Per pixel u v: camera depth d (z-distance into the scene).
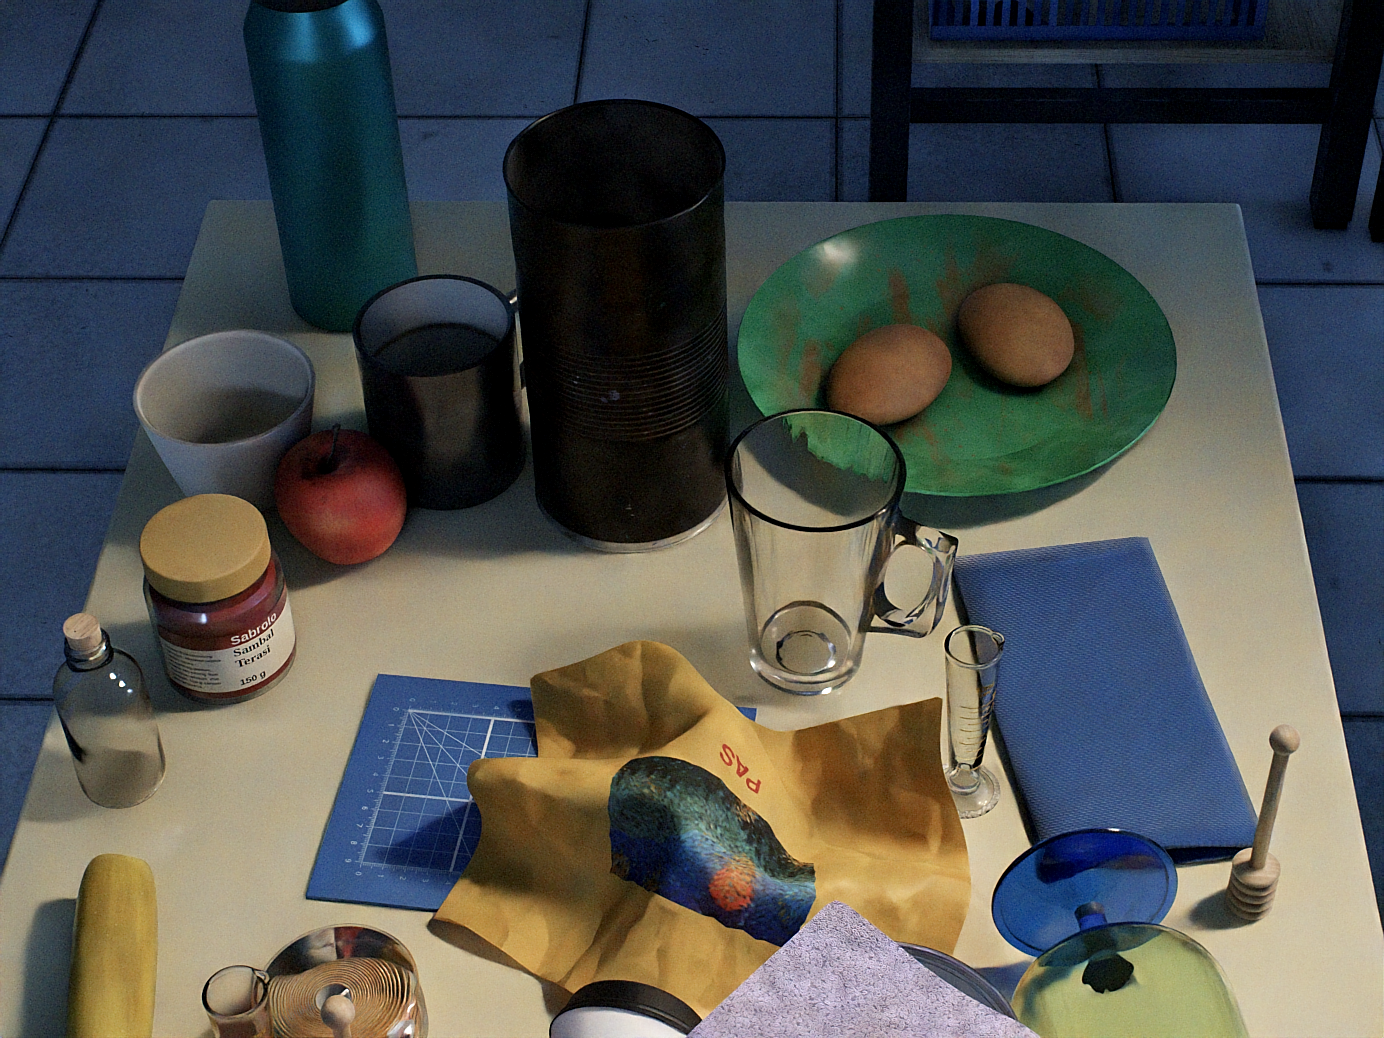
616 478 1.192
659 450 1.182
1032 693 1.143
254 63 1.252
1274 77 2.837
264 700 1.161
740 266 1.390
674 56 2.902
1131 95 2.538
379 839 1.095
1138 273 1.376
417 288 1.241
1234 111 2.537
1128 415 1.265
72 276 2.626
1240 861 1.044
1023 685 1.147
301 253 1.324
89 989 1.005
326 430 1.219
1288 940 1.046
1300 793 1.103
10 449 2.429
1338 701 2.144
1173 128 2.770
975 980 0.895
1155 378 1.282
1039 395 1.296
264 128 1.281
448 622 1.194
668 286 1.118
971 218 1.381
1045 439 1.270
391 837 1.096
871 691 1.154
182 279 2.618
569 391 1.162
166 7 3.009
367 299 1.342
